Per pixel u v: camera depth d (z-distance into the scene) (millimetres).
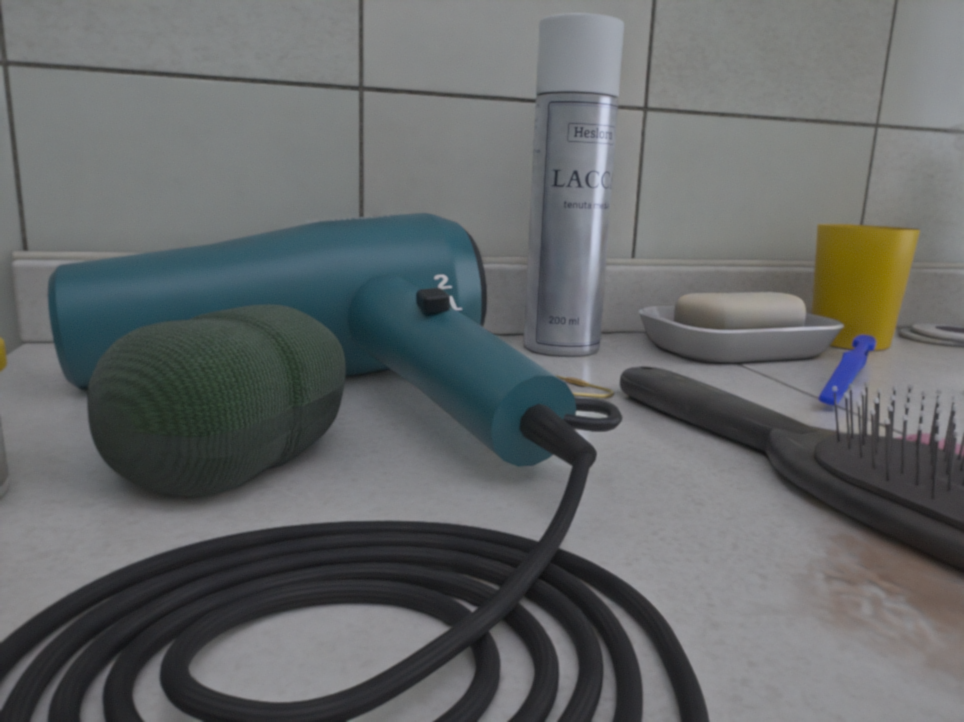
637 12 506
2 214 435
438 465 280
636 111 523
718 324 465
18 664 160
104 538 215
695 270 550
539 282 459
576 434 239
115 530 220
